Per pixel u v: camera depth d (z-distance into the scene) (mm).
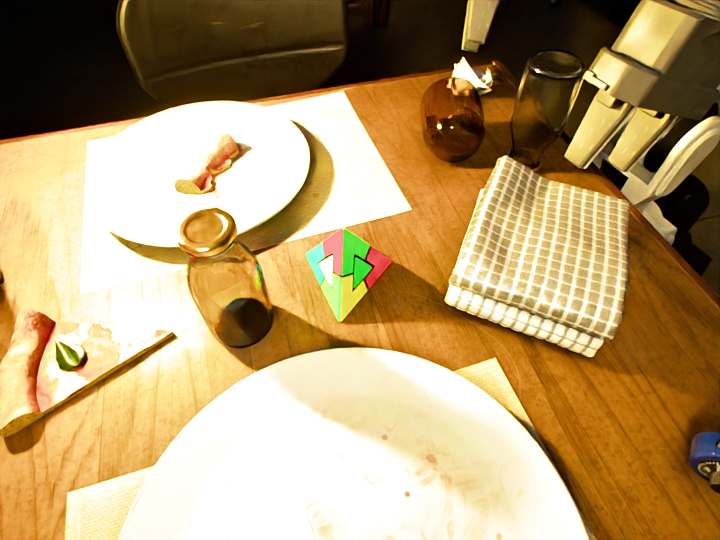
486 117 662
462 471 356
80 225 535
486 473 355
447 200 556
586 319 383
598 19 2490
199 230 343
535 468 349
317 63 955
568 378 412
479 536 329
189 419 392
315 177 584
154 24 824
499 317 423
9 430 379
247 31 891
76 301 468
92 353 424
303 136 599
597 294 386
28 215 546
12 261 502
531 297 393
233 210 537
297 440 372
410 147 621
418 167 595
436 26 2455
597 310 382
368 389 397
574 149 385
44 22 2521
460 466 359
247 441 372
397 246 511
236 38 892
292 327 447
